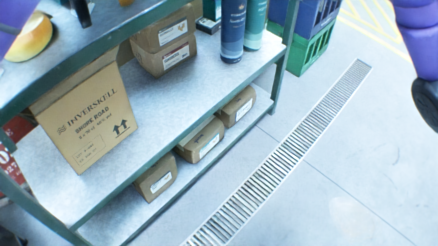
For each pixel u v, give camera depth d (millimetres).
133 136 1021
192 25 1130
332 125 1665
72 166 880
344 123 1673
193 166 1383
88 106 800
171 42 1108
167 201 1285
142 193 1201
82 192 896
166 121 1058
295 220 1348
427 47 356
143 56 1139
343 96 1802
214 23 1339
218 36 1337
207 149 1387
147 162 966
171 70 1208
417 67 400
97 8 618
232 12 1017
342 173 1486
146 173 1139
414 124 1670
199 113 1078
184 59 1226
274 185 1455
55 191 895
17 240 1124
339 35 2167
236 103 1444
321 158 1540
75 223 838
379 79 1894
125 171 942
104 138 930
